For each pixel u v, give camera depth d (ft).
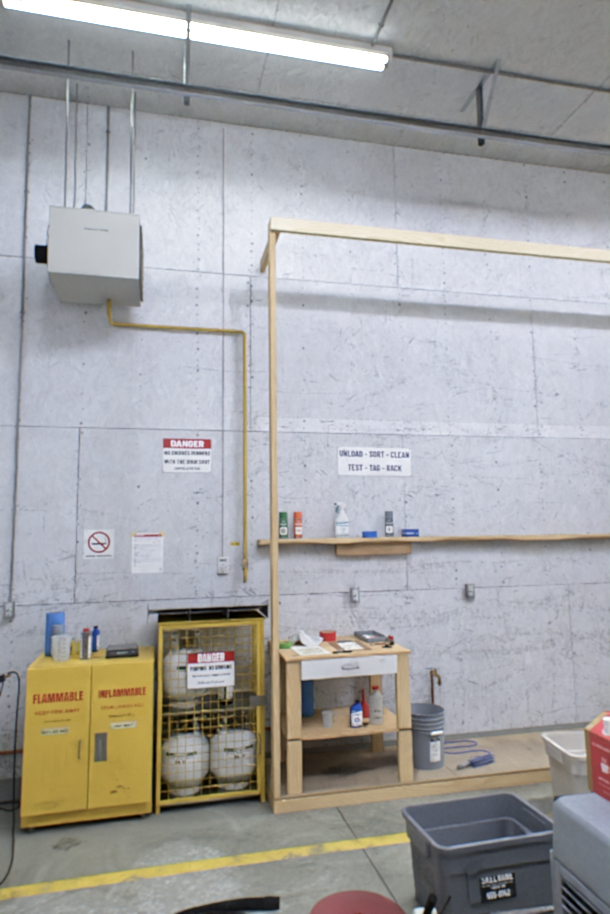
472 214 17.462
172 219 15.459
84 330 14.655
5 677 12.100
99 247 12.804
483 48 13.742
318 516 15.416
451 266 17.114
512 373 17.152
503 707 15.937
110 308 14.021
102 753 11.957
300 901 9.429
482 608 16.128
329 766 13.897
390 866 10.354
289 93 15.039
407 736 13.136
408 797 12.922
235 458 15.113
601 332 17.978
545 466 17.049
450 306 16.957
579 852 5.907
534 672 16.248
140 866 10.474
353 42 13.442
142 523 14.436
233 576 14.768
